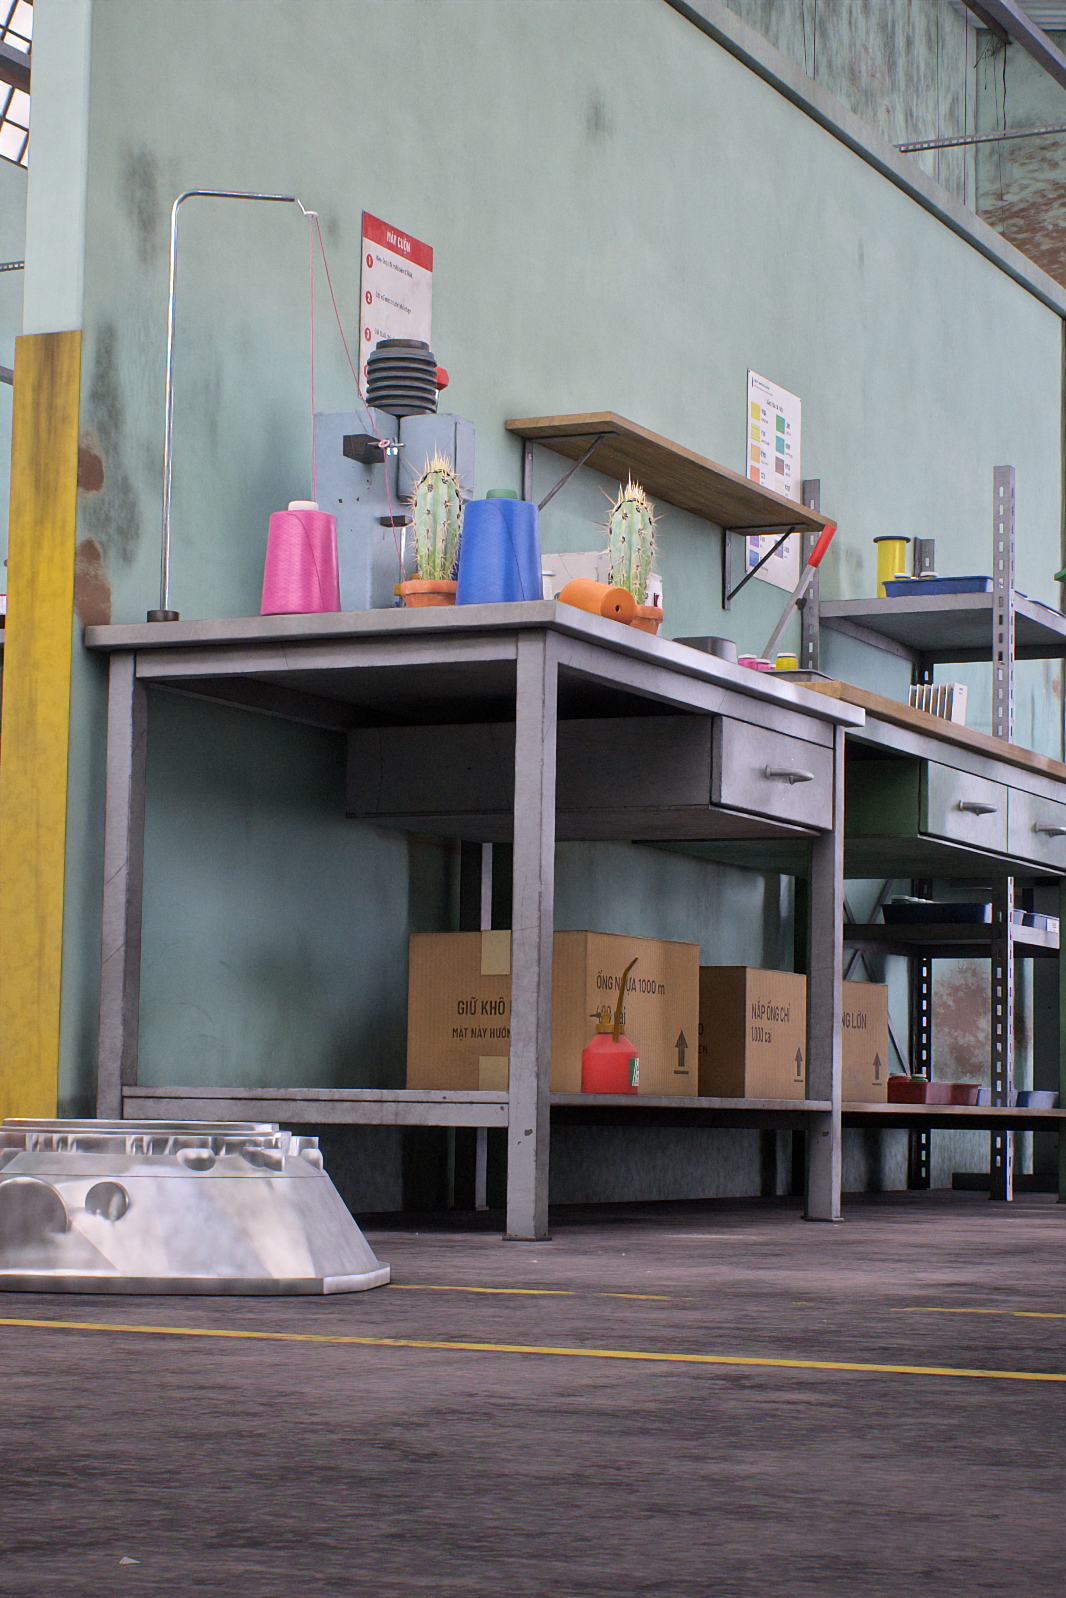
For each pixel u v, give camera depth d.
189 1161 2.805
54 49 4.450
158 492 4.557
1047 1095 7.087
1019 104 29.612
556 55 5.800
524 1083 4.052
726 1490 1.391
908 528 7.488
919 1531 1.264
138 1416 1.674
